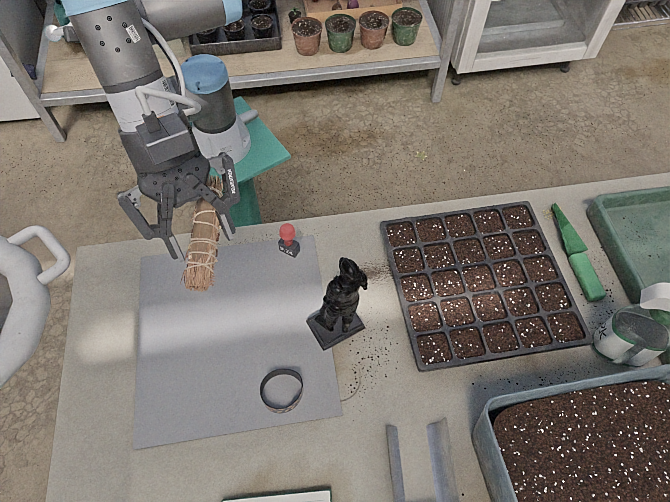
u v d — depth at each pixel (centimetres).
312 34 206.5
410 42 215.6
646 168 212.6
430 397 84.5
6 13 202.8
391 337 89.7
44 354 171.3
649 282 94.8
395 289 94.4
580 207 104.0
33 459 155.0
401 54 214.3
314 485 77.7
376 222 101.9
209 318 91.1
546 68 242.9
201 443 80.7
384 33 210.5
